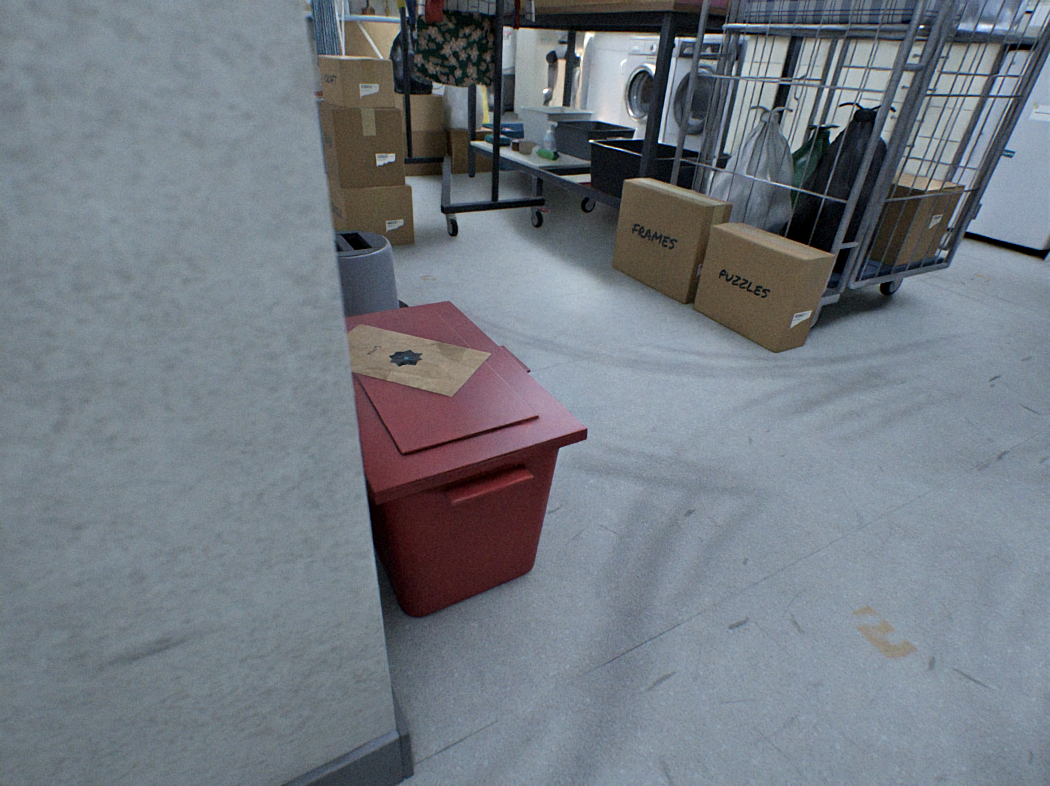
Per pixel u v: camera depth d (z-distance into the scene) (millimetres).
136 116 264
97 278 287
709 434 1309
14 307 276
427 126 3513
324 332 360
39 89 244
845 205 1698
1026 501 1159
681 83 4242
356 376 858
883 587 951
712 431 1320
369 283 1213
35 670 377
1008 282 2356
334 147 2134
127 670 413
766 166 1918
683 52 4211
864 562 996
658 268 2045
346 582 478
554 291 2025
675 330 1790
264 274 326
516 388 856
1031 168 2615
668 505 1097
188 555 391
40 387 298
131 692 425
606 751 708
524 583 922
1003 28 1586
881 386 1543
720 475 1183
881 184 1555
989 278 2389
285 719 526
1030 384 1594
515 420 774
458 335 989
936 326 1919
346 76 2018
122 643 400
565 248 2462
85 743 427
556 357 1597
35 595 352
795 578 958
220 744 500
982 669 829
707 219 1827
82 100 252
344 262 1168
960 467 1247
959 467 1247
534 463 784
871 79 3124
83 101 252
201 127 278
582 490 1122
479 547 828
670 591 922
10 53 234
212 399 346
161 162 277
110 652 399
